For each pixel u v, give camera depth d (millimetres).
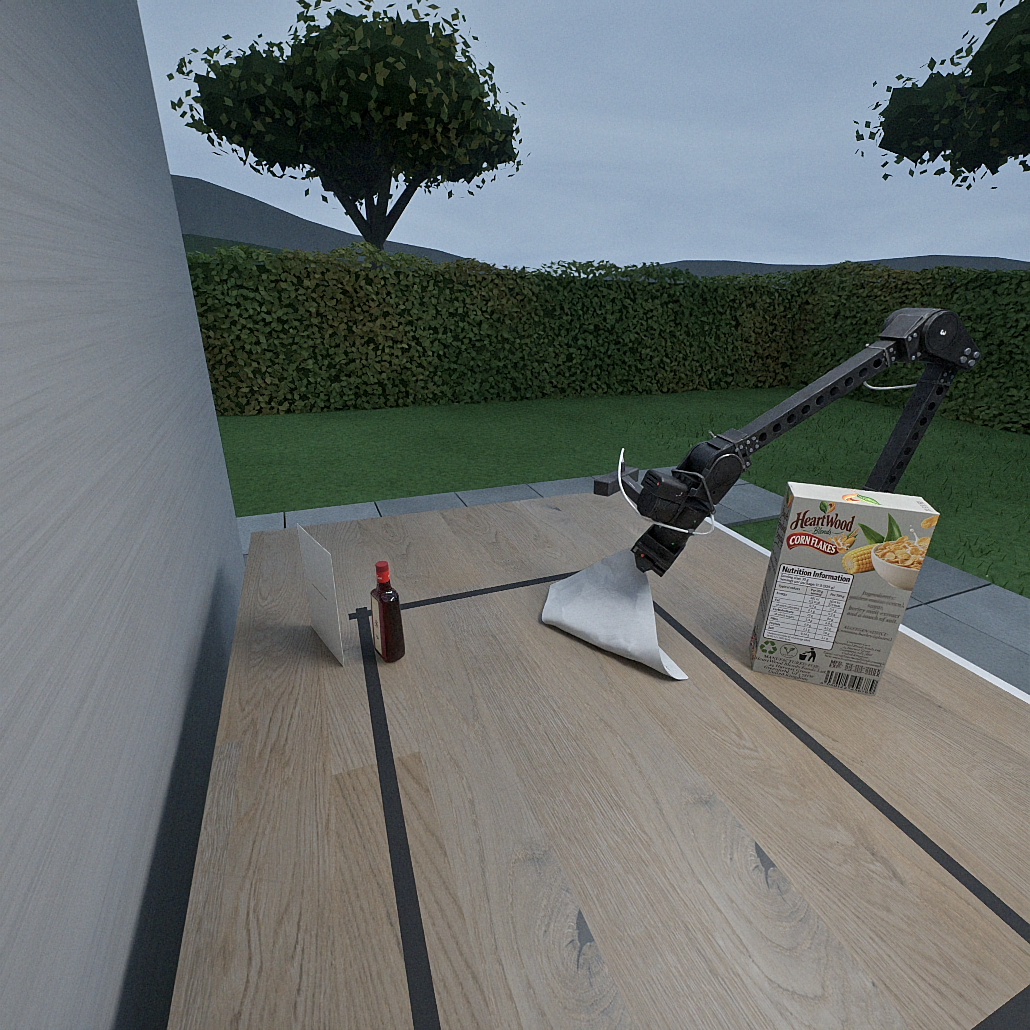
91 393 681
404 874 567
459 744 732
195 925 517
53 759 472
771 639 863
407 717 776
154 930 649
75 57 800
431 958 496
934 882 574
